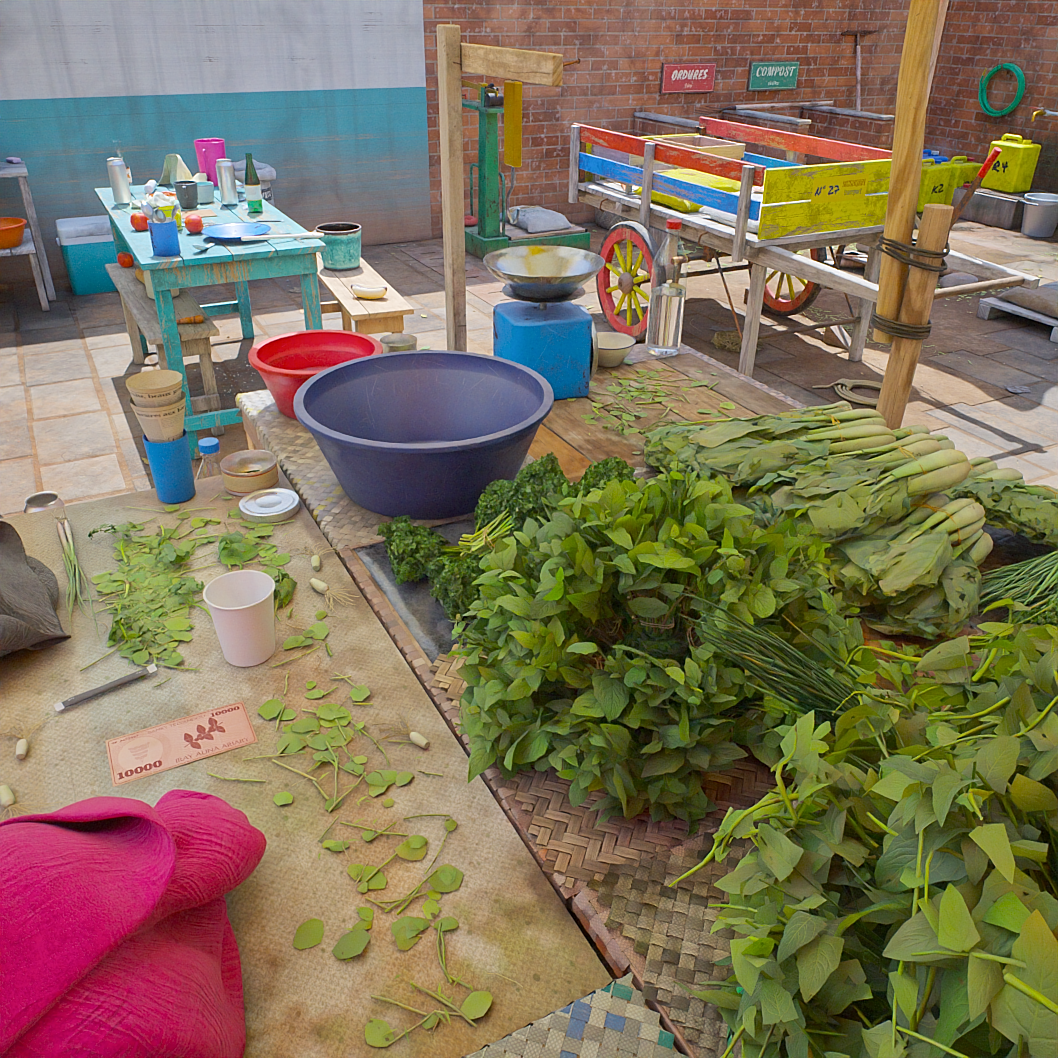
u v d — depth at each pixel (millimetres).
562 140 6439
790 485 1303
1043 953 302
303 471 1517
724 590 815
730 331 4502
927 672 1088
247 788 916
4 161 4970
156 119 5218
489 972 747
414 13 5610
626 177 4347
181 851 699
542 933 779
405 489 1327
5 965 535
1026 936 307
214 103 5319
